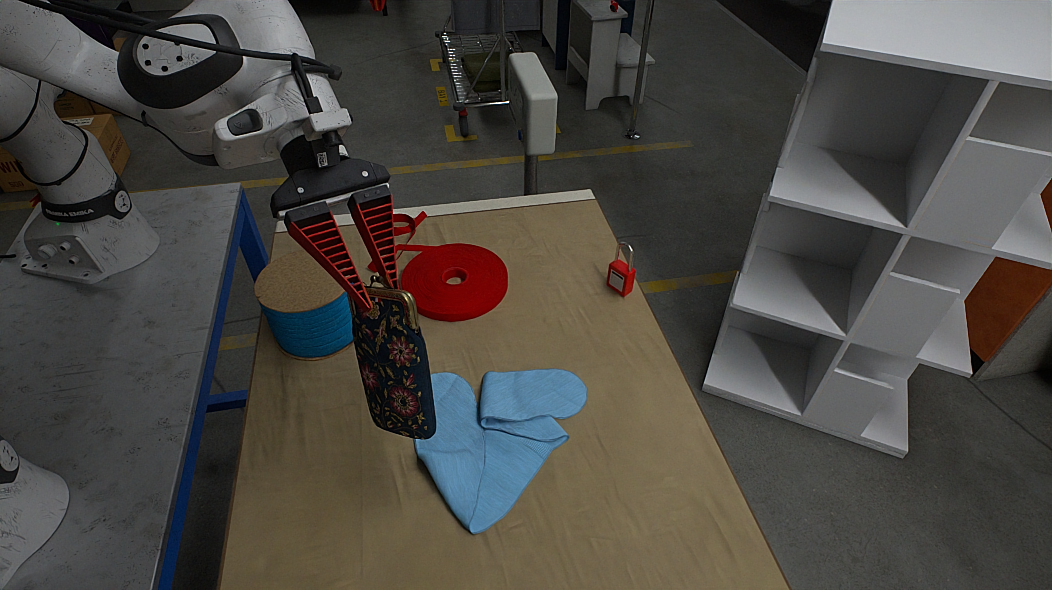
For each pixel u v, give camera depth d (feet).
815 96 4.942
